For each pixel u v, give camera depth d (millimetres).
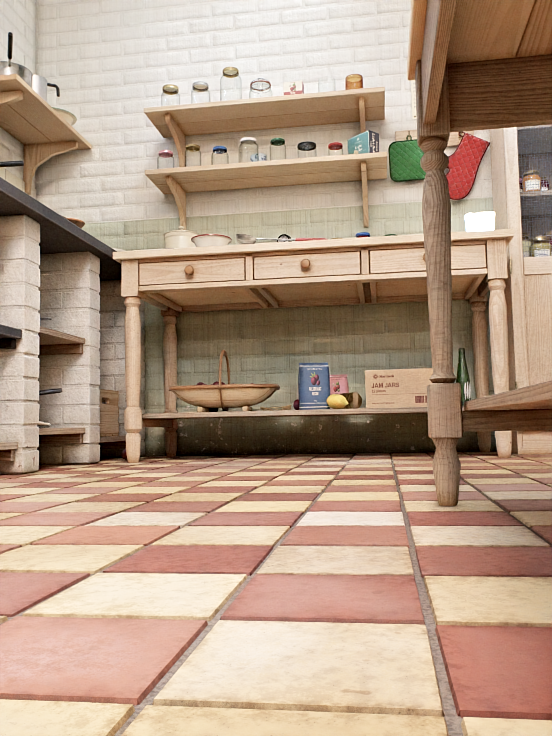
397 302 3150
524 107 1192
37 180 3503
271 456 3033
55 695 373
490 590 580
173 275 2741
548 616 501
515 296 2788
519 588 585
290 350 3249
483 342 3032
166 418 2920
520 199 2880
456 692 365
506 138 2840
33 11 3544
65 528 991
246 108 3116
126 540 876
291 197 3304
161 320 3351
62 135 3290
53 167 3494
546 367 2756
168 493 1482
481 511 1090
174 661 428
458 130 1218
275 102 3063
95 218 3440
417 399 2715
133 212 3413
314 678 389
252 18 3398
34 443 2256
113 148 3454
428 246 1185
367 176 3202
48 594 602
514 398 732
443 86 1190
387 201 3235
